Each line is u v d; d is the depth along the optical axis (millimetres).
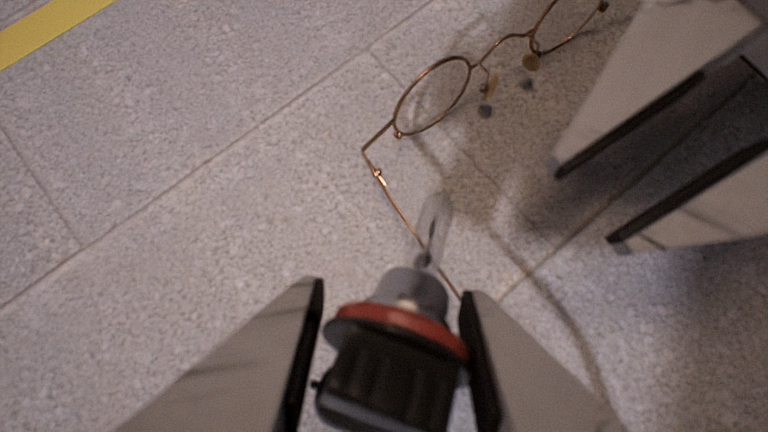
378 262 163
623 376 150
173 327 158
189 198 171
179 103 182
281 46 189
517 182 170
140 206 170
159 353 155
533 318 156
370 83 183
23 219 170
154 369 154
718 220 77
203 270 163
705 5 81
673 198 81
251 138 177
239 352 72
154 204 171
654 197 167
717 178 80
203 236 167
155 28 193
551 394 70
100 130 180
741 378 149
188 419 60
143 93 184
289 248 165
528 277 160
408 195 169
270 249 165
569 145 86
